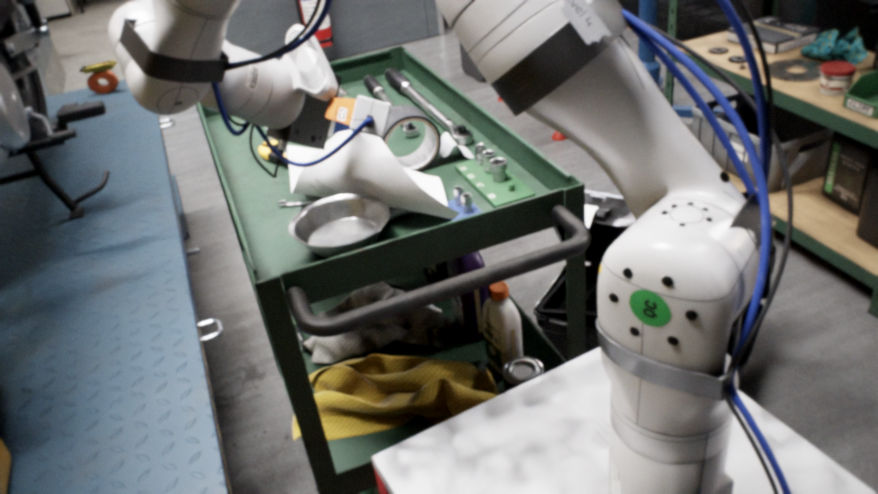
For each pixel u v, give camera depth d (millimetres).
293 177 1049
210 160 3291
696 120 2510
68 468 1053
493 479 720
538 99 470
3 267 1565
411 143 1194
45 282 1494
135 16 643
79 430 1117
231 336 2189
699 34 3983
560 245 841
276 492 1678
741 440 726
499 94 497
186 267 1516
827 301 2022
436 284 804
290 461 1752
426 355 1266
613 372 532
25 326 1369
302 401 915
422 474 735
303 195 1083
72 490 1018
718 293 446
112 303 1401
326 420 1148
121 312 1372
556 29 452
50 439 1108
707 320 454
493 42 465
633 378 517
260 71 745
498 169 1018
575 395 803
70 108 1525
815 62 2159
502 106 3438
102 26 5684
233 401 1950
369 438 1120
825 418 1681
